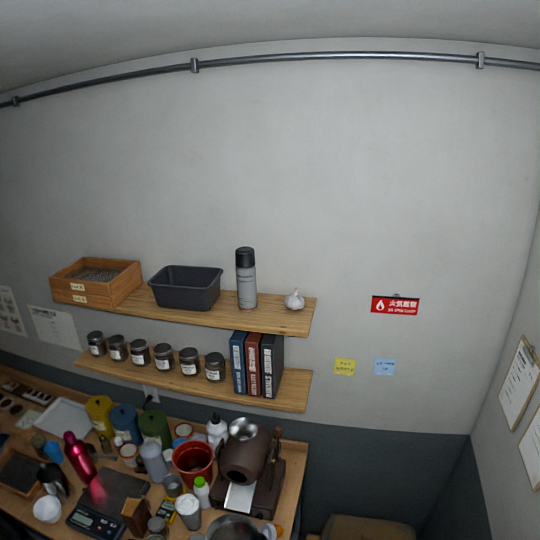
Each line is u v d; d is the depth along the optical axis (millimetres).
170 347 1261
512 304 970
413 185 936
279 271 1140
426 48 794
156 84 1016
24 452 1310
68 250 1354
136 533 1023
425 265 1007
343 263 1074
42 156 1225
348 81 881
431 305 1046
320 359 1225
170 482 1219
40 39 603
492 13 509
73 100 1106
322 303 1142
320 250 1078
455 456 1243
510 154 828
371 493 1443
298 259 1108
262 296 1163
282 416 1377
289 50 889
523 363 857
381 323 1113
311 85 910
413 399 1189
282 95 940
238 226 1120
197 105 1010
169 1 515
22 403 1658
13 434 1448
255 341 1056
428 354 1109
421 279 1026
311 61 886
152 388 1510
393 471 1353
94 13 518
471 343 1054
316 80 902
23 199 1329
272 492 1136
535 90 746
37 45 642
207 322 1038
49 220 1327
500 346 1029
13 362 1821
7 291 1579
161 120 1056
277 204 1061
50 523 1032
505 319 993
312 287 1131
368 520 1396
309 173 1002
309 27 742
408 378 1162
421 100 848
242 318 1041
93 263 1305
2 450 1331
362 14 621
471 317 1023
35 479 1218
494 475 895
